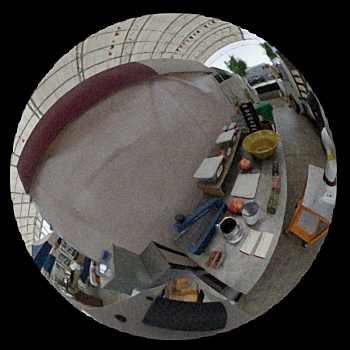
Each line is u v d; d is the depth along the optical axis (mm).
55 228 252
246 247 286
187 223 378
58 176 310
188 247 430
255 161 579
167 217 717
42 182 219
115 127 525
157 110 664
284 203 262
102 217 477
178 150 747
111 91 403
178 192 762
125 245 549
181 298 64
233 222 394
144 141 590
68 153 345
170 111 699
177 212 763
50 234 1044
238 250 304
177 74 732
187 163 793
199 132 869
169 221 729
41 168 209
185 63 757
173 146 728
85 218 421
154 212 660
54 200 291
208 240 432
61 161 314
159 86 631
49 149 254
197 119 866
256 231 304
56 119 218
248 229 344
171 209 729
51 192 270
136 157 568
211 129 968
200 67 894
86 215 422
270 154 446
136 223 593
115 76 385
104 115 461
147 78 559
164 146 684
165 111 684
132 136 552
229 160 642
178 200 762
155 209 662
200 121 884
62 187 328
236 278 200
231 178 662
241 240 331
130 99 535
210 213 509
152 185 637
